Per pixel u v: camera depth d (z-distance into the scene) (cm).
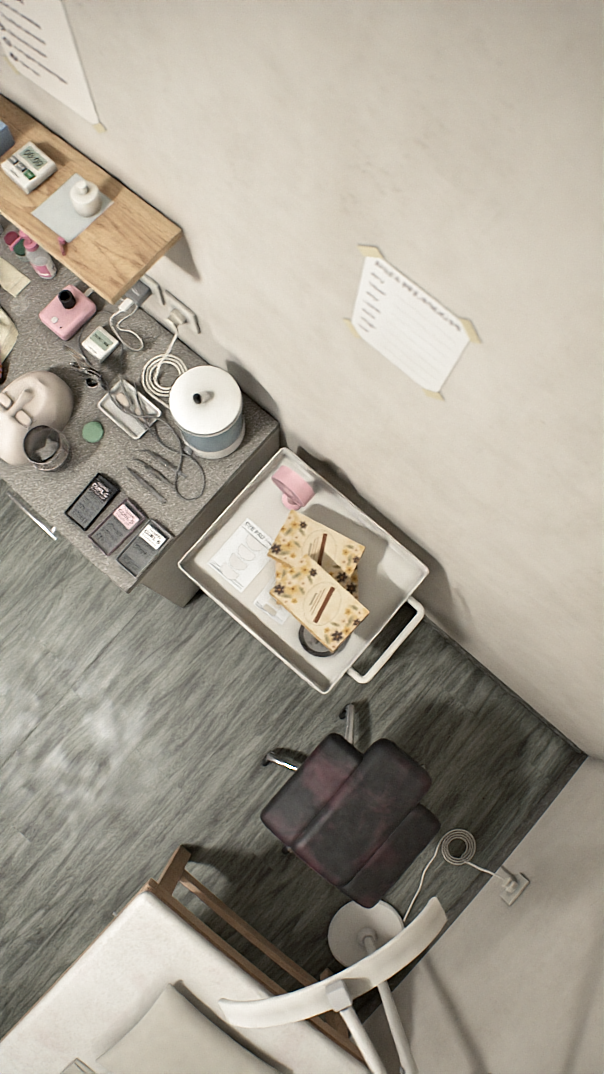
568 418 80.1
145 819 227.6
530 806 229.5
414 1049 172.1
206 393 145.9
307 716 233.8
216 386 148.2
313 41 58.7
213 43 68.3
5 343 170.3
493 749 232.5
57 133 117.6
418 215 69.7
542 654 167.2
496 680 232.1
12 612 238.0
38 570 240.5
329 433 149.1
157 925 160.9
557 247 59.4
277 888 224.5
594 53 41.6
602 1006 127.8
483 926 195.8
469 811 229.1
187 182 99.7
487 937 188.9
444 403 100.1
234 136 80.9
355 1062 156.8
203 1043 150.5
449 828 228.2
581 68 43.3
